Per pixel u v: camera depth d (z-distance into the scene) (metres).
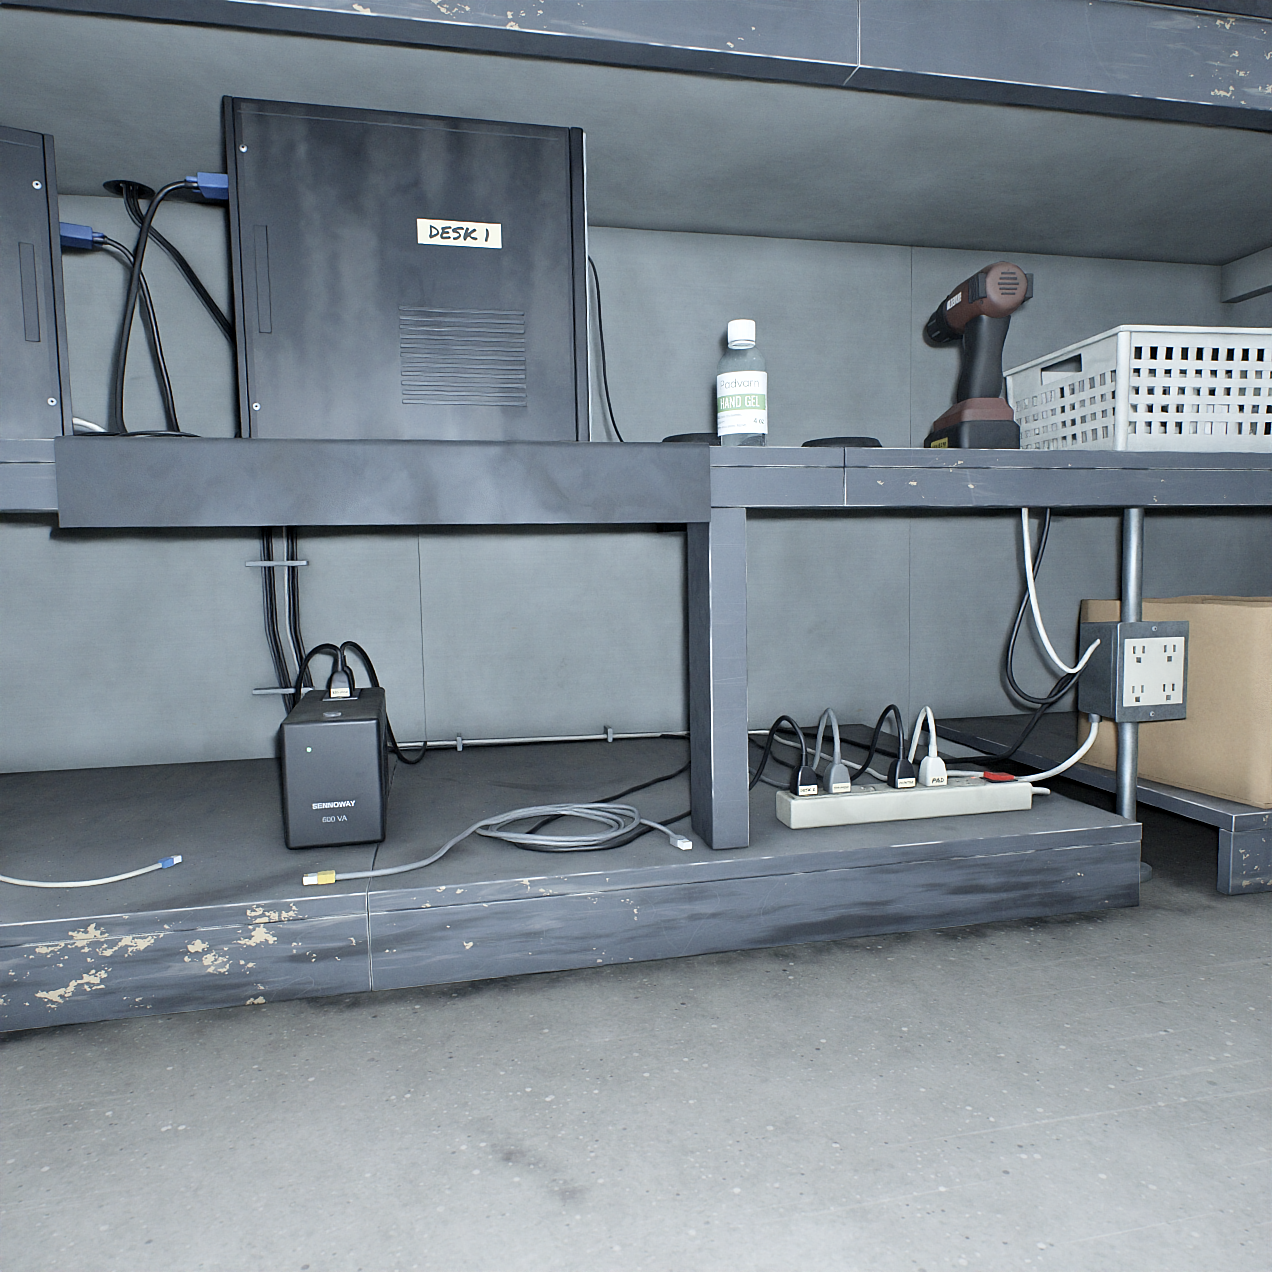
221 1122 0.650
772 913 0.929
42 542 1.379
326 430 0.942
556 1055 0.732
